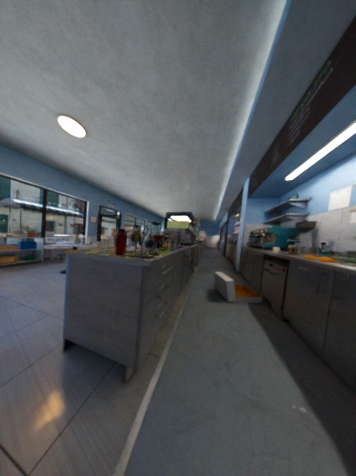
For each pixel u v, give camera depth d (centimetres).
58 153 245.8
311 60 90.7
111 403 50.9
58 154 248.9
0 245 231.7
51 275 197.2
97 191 422.7
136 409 49.5
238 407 51.7
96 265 63.2
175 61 109.6
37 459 37.6
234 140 192.3
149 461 38.2
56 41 101.6
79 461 37.6
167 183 356.4
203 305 130.3
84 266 65.9
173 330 92.8
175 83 125.2
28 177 263.1
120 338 59.0
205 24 90.0
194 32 93.7
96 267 63.2
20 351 70.8
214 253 647.6
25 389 54.0
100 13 87.7
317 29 77.6
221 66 111.3
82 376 60.0
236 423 47.1
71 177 342.0
